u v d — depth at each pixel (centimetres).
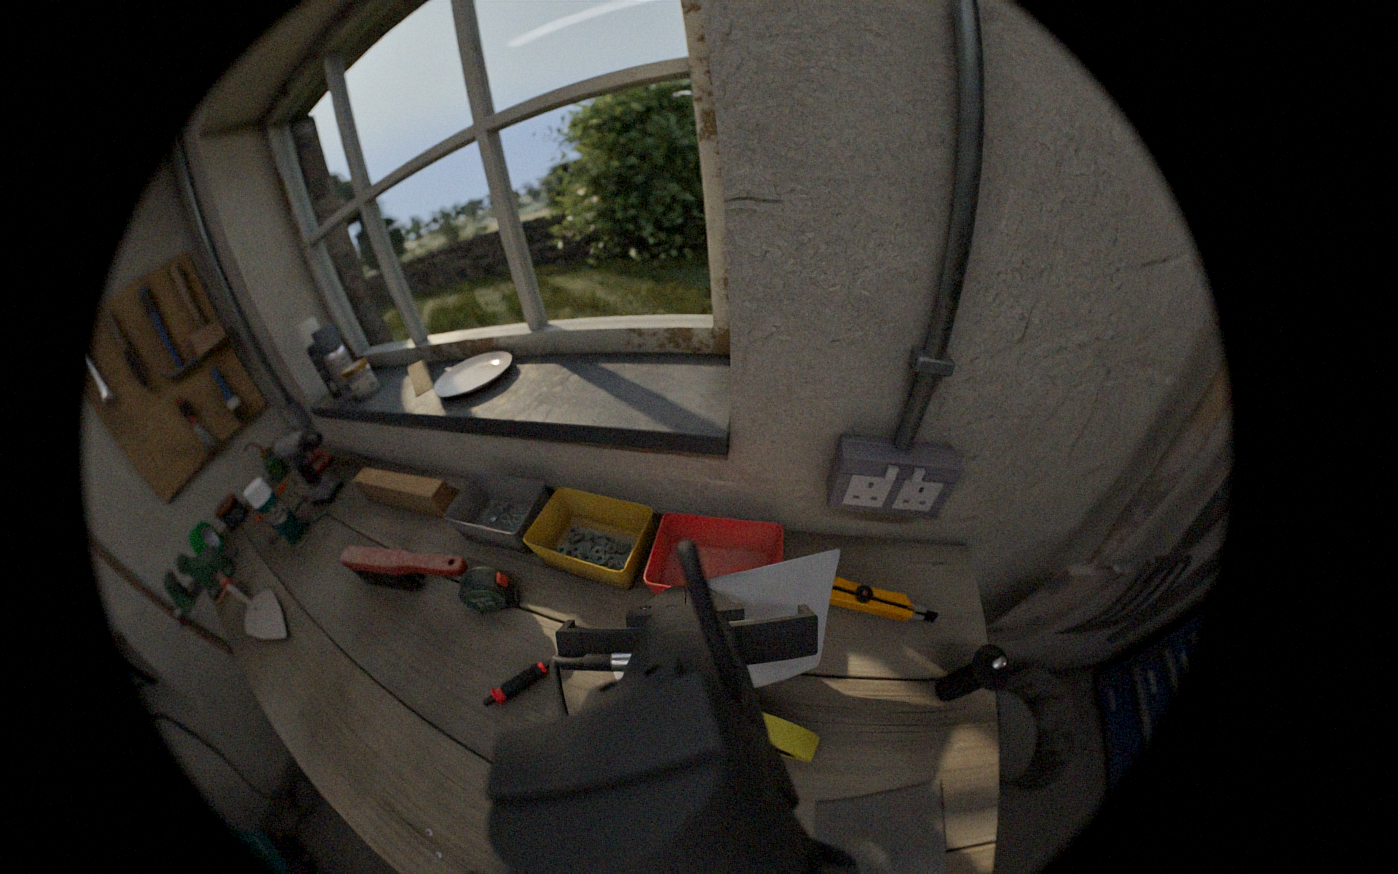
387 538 57.1
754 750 5.7
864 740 26.2
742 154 21.4
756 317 31.0
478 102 34.8
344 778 23.0
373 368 85.2
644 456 48.2
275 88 24.6
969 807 15.9
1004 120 11.3
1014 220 16.2
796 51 14.3
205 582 41.9
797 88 16.4
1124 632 30.2
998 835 35.5
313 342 62.8
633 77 30.6
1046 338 20.7
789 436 39.0
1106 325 16.2
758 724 8.5
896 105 14.7
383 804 21.7
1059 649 57.1
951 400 29.2
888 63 12.5
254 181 38.9
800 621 17.1
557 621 44.1
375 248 58.0
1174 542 21.7
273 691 30.2
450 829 21.1
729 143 21.1
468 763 28.0
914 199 19.2
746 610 29.8
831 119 17.4
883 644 34.1
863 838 17.8
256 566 52.0
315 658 36.7
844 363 31.1
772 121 18.9
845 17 11.0
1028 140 11.3
